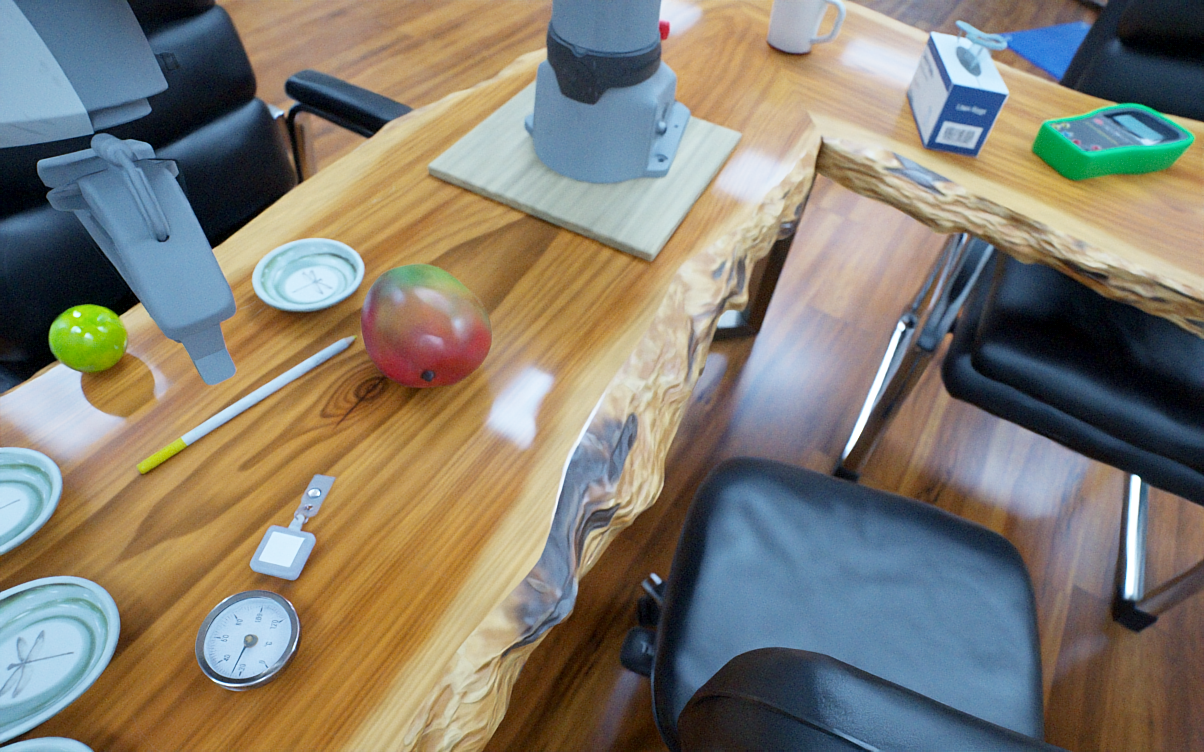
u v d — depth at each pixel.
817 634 0.841
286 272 0.677
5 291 0.824
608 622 1.293
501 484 0.565
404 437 0.584
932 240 2.136
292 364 0.620
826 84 1.052
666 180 0.832
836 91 1.041
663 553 1.391
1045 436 1.193
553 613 0.512
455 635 0.487
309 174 1.236
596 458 0.594
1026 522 1.525
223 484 0.540
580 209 0.780
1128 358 1.125
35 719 0.408
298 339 0.638
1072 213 0.905
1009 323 1.165
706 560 0.884
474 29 2.696
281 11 2.660
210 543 0.509
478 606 0.501
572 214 0.773
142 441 0.556
